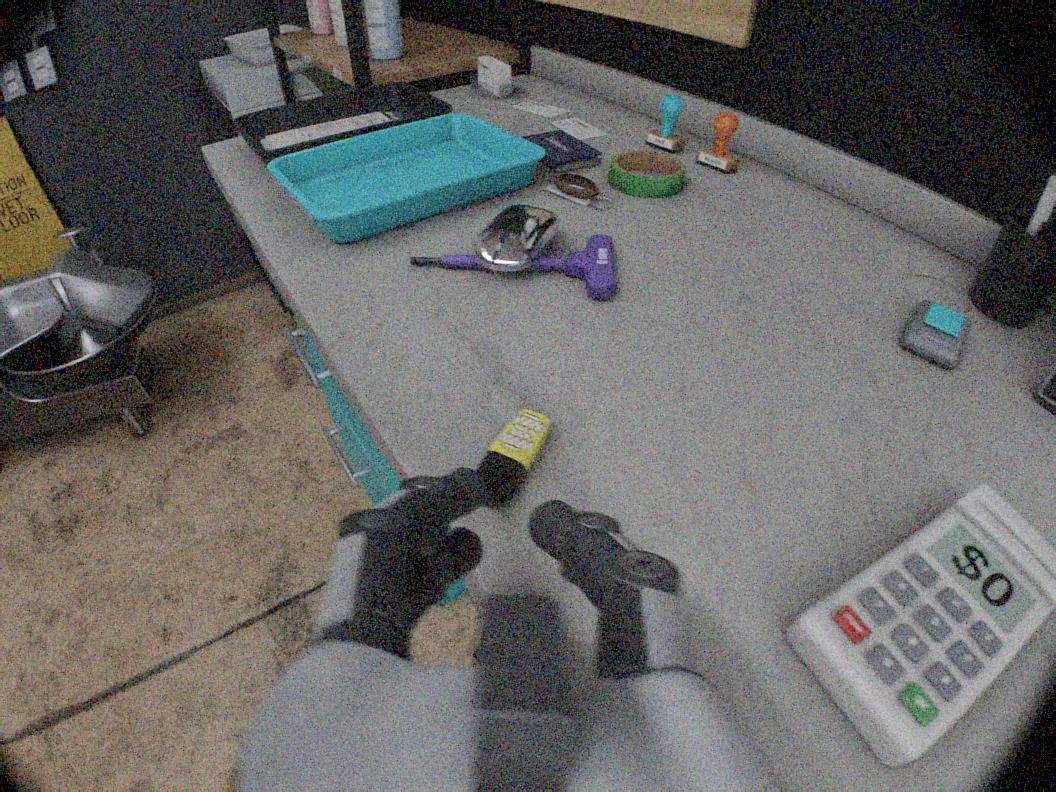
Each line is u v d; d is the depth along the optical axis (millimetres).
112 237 1714
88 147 1508
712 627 268
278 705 101
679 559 296
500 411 376
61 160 1482
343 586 141
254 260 1989
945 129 492
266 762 90
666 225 561
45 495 1411
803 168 639
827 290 478
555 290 479
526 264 476
